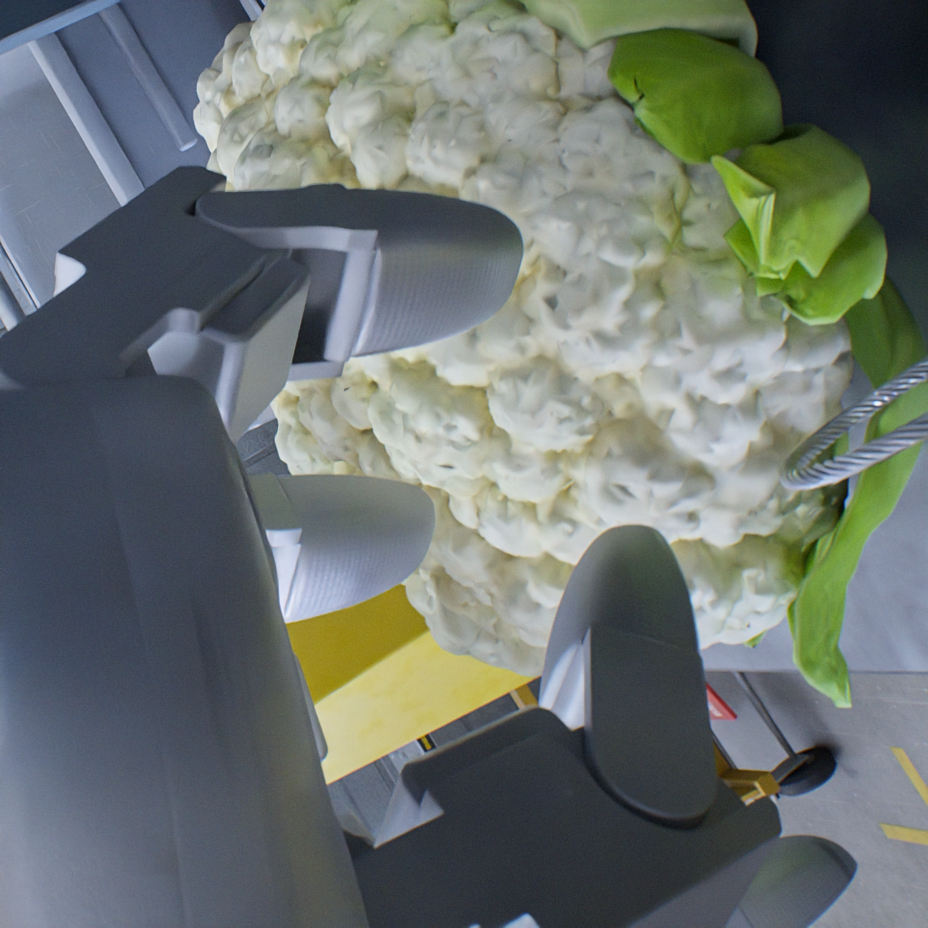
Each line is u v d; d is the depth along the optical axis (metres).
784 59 0.290
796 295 0.226
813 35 0.280
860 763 1.944
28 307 2.686
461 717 2.697
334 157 0.273
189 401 0.143
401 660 1.485
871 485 0.238
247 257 0.175
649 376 0.233
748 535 0.256
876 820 1.975
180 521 0.128
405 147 0.253
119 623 0.118
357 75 0.264
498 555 0.274
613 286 0.227
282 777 0.114
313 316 0.198
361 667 1.470
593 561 0.182
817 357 0.237
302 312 0.181
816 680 0.242
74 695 0.112
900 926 2.049
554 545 0.256
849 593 0.355
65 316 0.157
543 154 0.237
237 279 0.170
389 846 0.134
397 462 0.270
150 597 0.121
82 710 0.112
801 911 0.298
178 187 0.189
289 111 0.278
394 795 0.148
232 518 0.131
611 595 0.174
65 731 0.110
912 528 0.323
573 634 0.171
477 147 0.243
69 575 0.121
